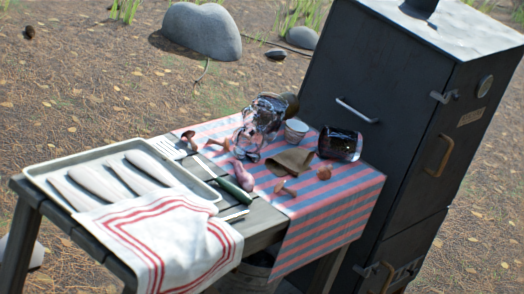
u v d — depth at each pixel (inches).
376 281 120.79
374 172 107.48
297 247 98.48
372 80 111.06
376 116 111.62
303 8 234.06
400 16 109.77
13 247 88.36
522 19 289.75
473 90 111.72
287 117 108.82
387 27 108.74
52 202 83.86
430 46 105.68
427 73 106.99
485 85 112.86
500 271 153.55
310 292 113.28
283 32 213.41
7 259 89.17
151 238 82.11
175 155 97.02
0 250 117.83
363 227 109.99
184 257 82.71
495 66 113.19
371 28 109.91
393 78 109.49
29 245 88.63
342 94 113.66
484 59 109.20
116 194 86.98
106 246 81.05
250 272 106.04
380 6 110.51
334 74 113.78
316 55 114.77
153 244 81.43
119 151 94.12
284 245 95.74
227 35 189.39
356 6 110.48
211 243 85.33
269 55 198.32
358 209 105.90
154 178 92.19
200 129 103.17
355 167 107.14
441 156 115.10
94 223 81.85
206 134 102.72
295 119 107.66
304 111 117.12
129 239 81.24
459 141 117.26
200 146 100.16
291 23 214.23
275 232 94.83
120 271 79.38
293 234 96.01
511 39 115.71
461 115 113.01
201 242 84.02
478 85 111.81
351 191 102.28
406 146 110.13
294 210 95.19
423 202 118.82
